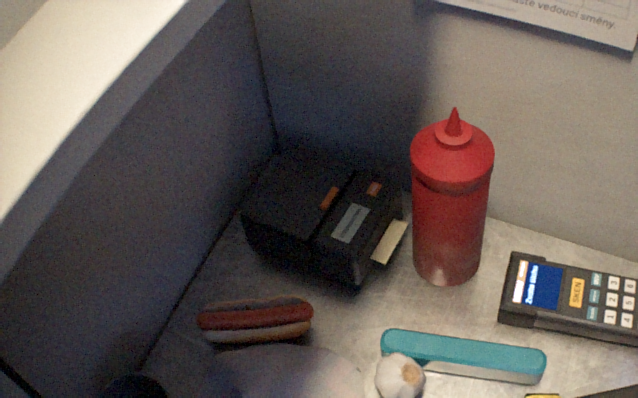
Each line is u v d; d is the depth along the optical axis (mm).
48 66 234
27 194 202
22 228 204
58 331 581
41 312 551
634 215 761
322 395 685
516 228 832
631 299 738
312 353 706
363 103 782
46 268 544
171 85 648
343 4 672
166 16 247
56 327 577
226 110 769
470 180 636
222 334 719
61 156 214
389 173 868
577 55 619
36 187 206
